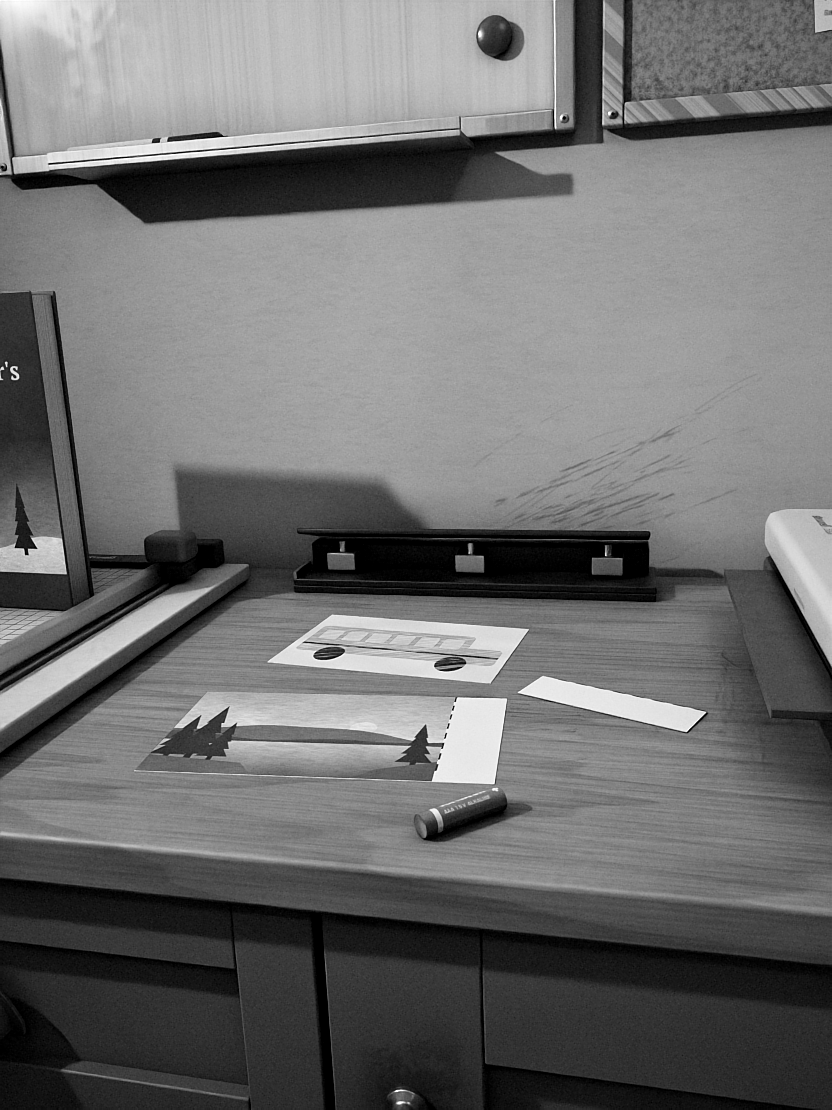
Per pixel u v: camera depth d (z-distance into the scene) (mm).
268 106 760
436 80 727
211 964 425
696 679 560
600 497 789
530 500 803
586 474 787
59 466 676
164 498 880
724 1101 393
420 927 395
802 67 671
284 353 820
